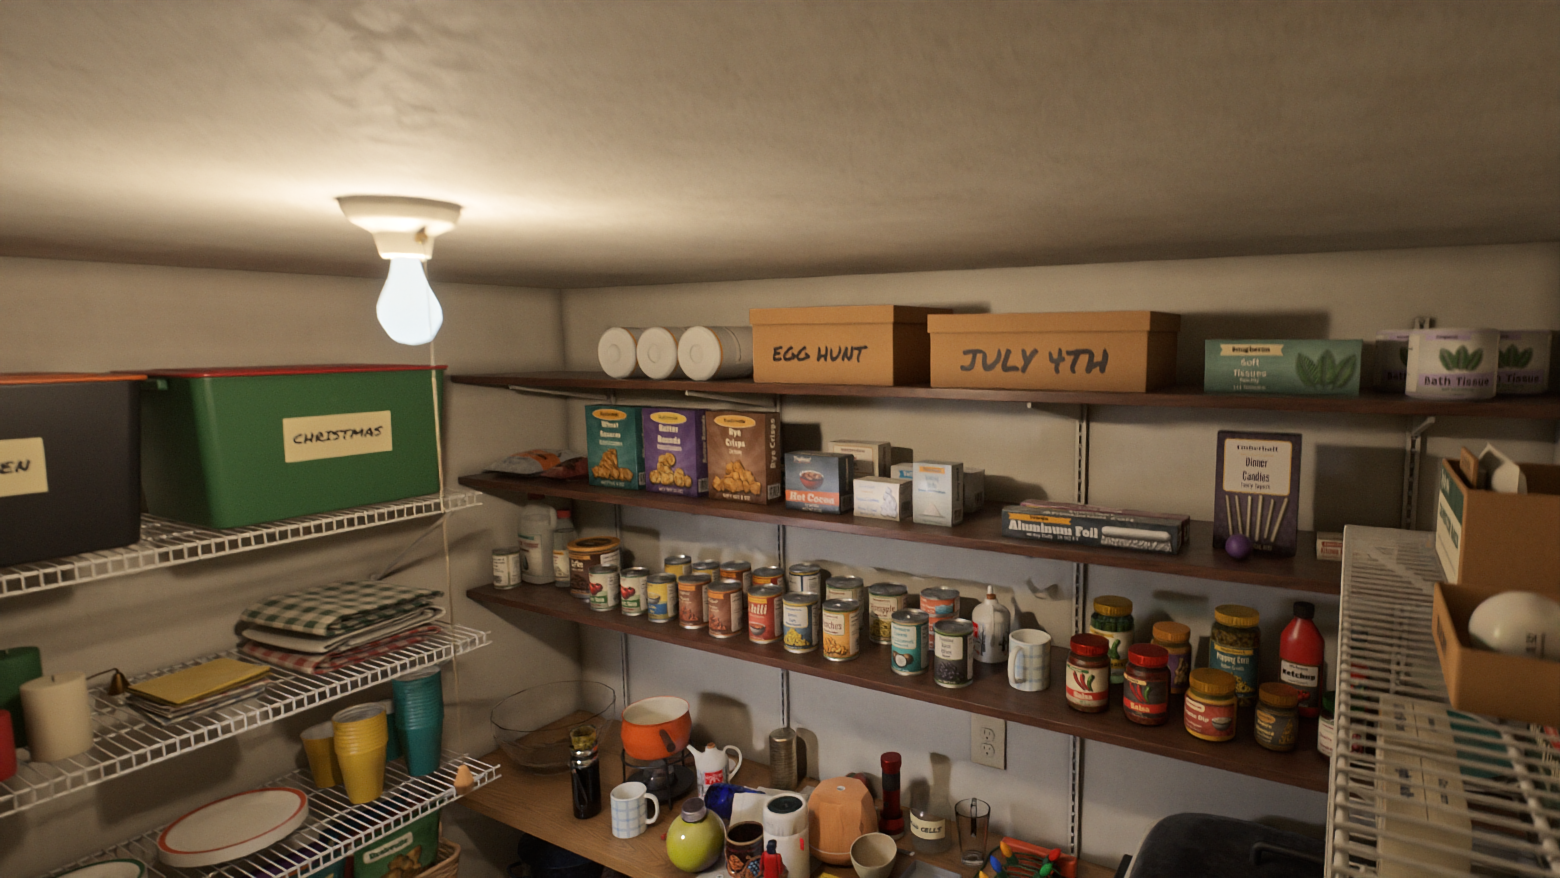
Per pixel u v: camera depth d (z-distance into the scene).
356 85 0.488
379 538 2.026
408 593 1.795
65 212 0.958
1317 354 1.280
